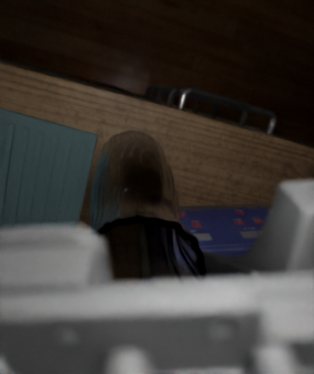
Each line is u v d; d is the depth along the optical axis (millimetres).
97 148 311
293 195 51
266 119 1244
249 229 279
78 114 296
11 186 312
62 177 312
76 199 326
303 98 1228
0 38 1025
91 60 1085
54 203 322
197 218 302
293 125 1268
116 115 301
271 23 1105
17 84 279
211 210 321
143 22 1057
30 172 309
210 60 1131
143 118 305
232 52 1129
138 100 298
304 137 1294
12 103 285
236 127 320
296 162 344
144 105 300
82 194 325
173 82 1147
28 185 312
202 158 329
